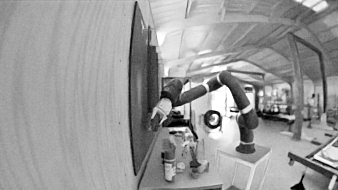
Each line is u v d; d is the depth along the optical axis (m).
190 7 2.053
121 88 0.489
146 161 0.926
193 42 3.993
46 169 0.115
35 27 0.087
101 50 0.314
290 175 1.225
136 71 0.663
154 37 1.476
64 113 0.183
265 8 2.021
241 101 0.752
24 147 0.083
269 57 6.467
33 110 0.109
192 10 2.163
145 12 0.861
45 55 0.125
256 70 9.472
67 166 0.169
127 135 0.545
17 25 0.051
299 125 2.476
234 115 9.586
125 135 0.520
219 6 2.085
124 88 0.523
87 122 0.260
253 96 0.847
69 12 0.152
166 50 4.160
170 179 0.633
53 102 0.155
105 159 0.327
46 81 0.136
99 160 0.293
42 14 0.090
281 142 2.719
